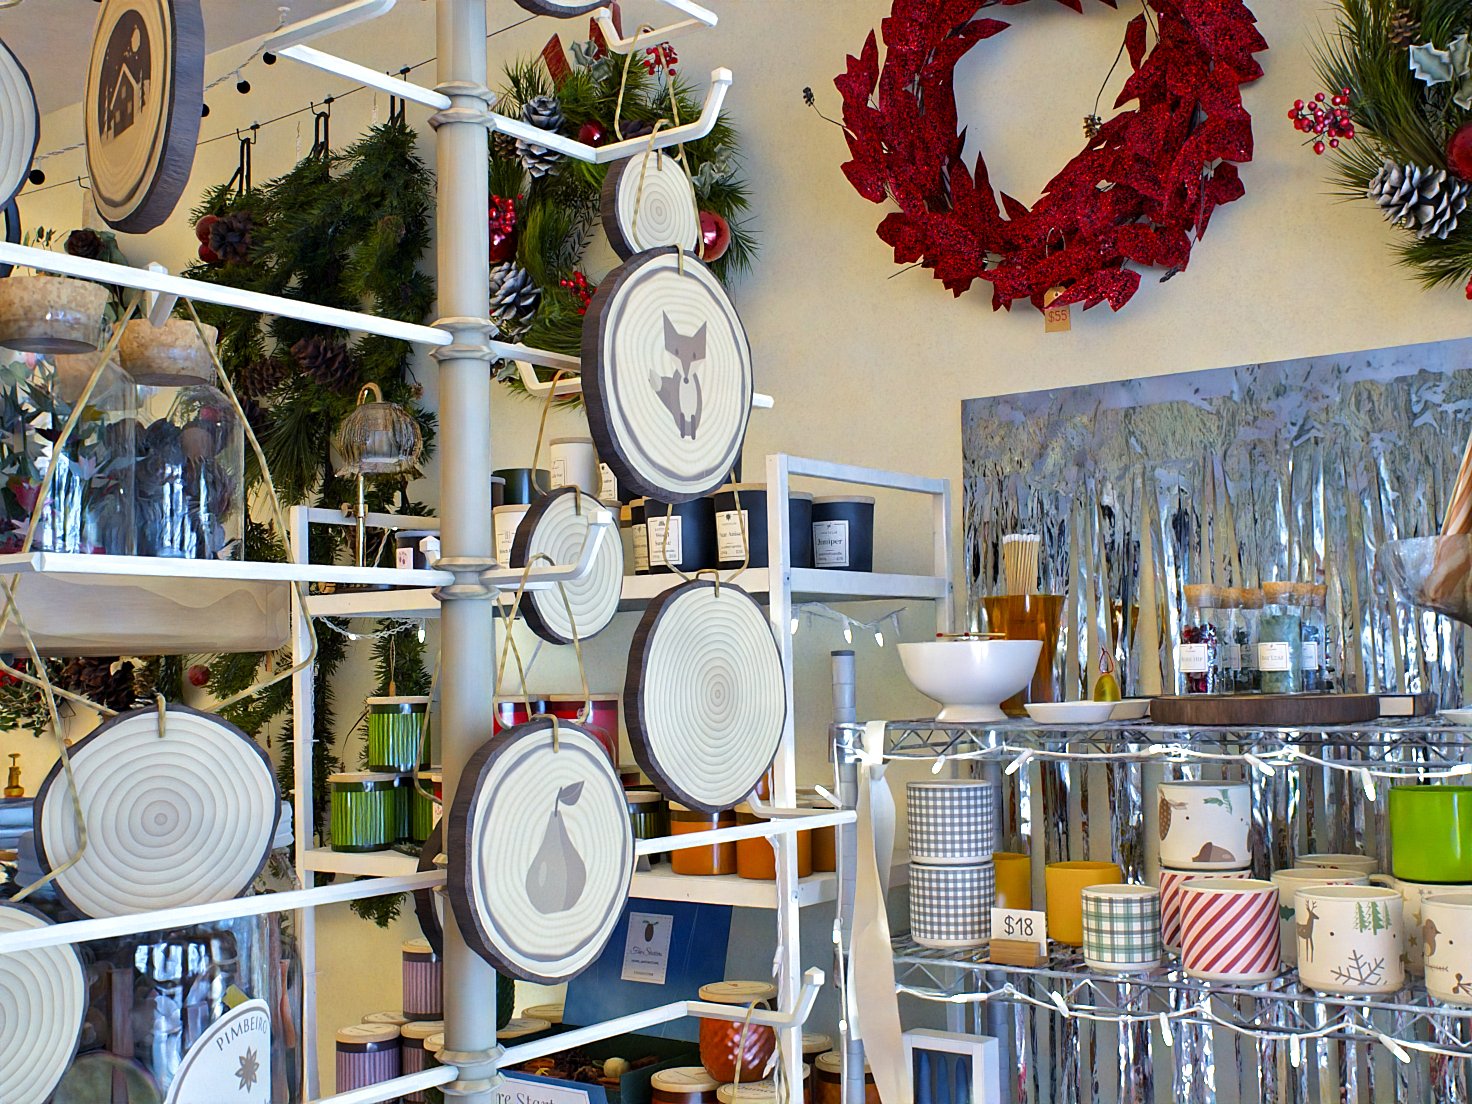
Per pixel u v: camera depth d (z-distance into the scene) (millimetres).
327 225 2821
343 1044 2169
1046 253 2017
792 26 2343
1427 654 1798
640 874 1883
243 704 2746
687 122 2382
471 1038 484
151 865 438
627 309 513
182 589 573
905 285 2217
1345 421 1865
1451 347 1804
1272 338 1927
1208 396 1957
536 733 471
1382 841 1819
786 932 1759
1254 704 1532
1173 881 1688
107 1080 550
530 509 570
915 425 2199
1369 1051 1823
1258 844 1897
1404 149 1796
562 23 2600
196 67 404
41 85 3267
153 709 441
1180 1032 1956
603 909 489
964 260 2065
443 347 497
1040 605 2069
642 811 1968
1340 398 1870
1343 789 1851
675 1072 1934
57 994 417
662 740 610
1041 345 2098
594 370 502
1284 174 1927
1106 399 2034
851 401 2259
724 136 2303
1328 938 1482
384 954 2744
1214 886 1624
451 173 501
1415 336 1835
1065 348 2078
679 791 617
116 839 435
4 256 387
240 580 602
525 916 463
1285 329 1919
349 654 2825
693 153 2288
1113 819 2007
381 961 2748
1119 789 1998
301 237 2665
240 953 664
